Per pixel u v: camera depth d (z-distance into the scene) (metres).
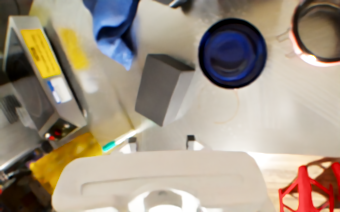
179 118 0.382
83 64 0.340
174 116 0.367
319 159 0.960
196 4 0.182
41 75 0.305
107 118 0.467
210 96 0.314
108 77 0.354
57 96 0.370
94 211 0.104
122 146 0.166
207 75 0.221
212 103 0.324
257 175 0.151
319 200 1.166
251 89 0.272
